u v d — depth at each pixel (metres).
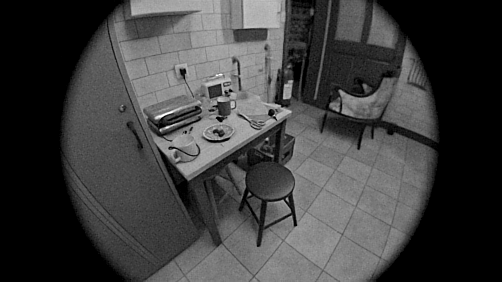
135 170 0.590
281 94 1.749
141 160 0.594
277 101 1.868
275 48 1.560
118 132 0.499
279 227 1.156
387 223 1.104
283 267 0.939
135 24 0.720
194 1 0.747
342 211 1.229
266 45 1.441
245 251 1.027
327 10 2.006
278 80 1.796
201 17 0.948
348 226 1.125
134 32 0.734
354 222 1.146
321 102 2.662
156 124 0.809
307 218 1.202
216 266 0.952
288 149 1.597
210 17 0.988
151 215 0.721
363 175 1.518
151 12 0.639
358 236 1.056
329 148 1.875
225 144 0.744
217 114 0.996
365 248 0.982
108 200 0.546
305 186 1.449
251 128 0.853
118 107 0.472
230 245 1.061
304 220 1.190
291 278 0.885
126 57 0.759
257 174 0.991
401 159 1.667
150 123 0.845
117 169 0.537
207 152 0.701
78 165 0.433
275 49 1.566
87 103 0.402
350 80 2.197
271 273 0.914
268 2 1.103
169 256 0.927
